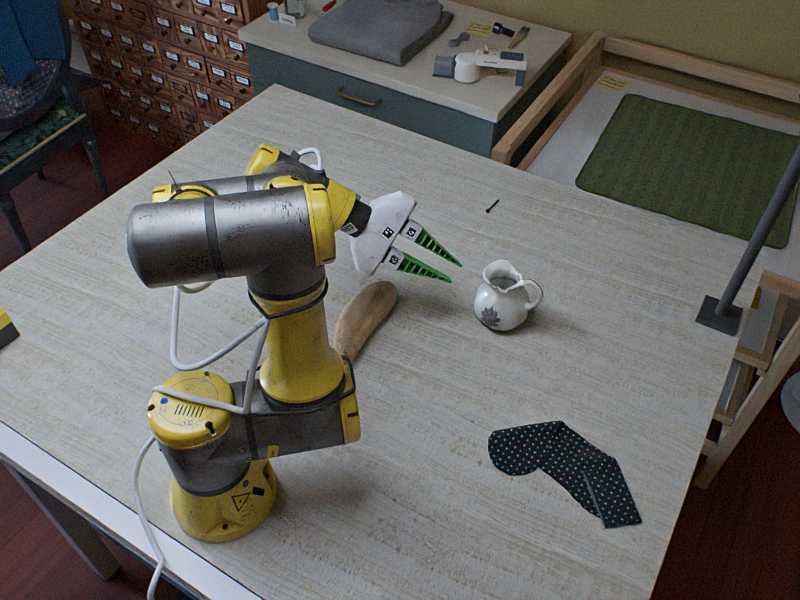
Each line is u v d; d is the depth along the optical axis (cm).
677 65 181.3
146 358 101.0
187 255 57.5
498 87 174.5
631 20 185.4
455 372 100.3
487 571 80.5
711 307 108.6
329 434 74.0
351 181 131.0
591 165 157.7
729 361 102.8
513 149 153.5
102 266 114.0
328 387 70.9
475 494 87.2
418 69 180.0
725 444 170.5
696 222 144.3
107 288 110.5
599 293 111.9
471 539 83.1
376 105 186.0
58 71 215.7
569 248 119.3
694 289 113.0
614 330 106.5
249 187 78.8
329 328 105.7
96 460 89.4
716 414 165.3
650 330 106.7
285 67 194.5
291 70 194.0
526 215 125.1
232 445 71.9
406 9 191.9
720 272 115.9
